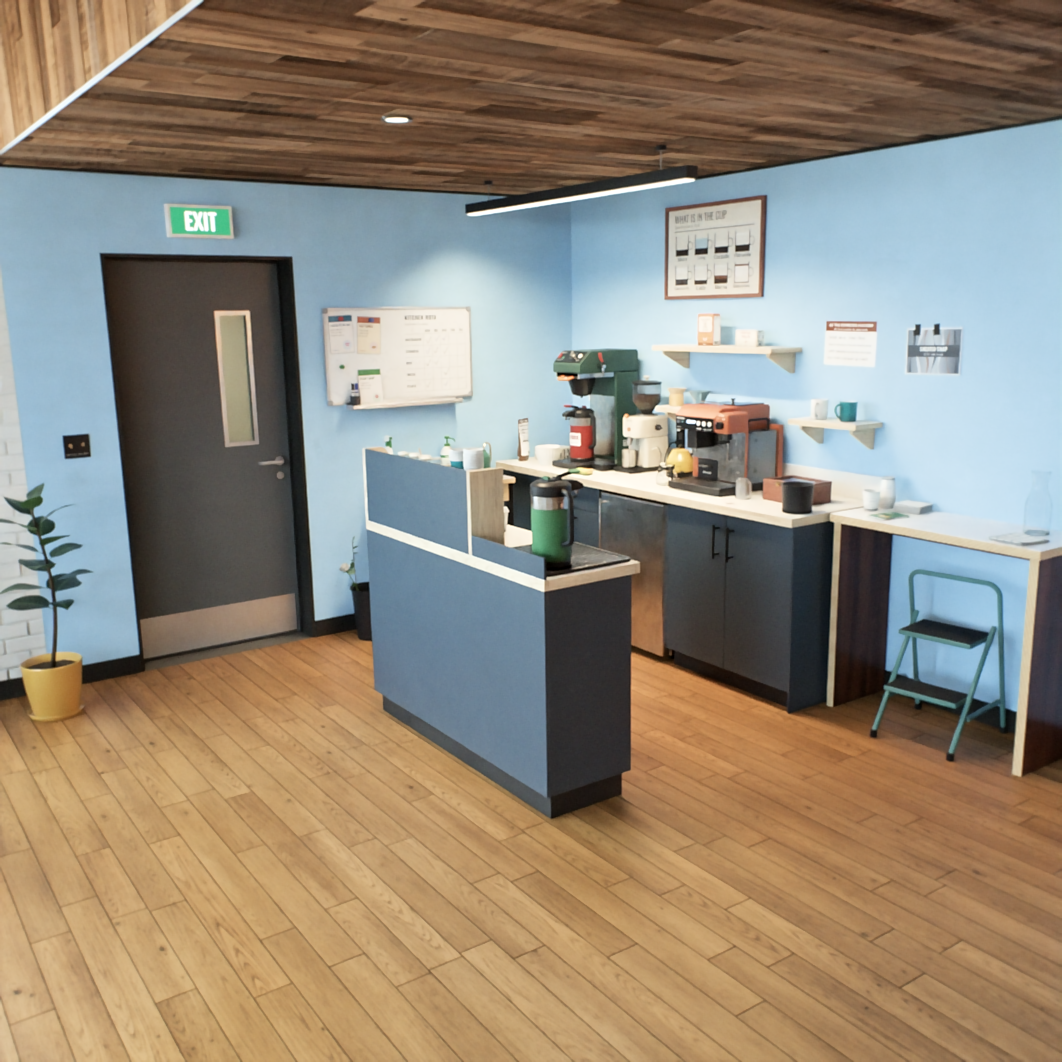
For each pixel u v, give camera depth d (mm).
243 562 5973
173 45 2761
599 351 6055
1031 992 2886
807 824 3821
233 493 5875
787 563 4730
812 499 4757
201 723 4866
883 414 4940
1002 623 4420
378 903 3360
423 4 2435
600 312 6556
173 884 3499
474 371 6451
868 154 4828
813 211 5120
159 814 3989
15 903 3410
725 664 5148
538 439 6807
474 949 3110
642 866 3551
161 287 5481
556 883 3456
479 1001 2878
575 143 4462
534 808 3975
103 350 5224
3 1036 2786
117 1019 2840
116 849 3736
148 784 4246
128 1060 2684
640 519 5536
